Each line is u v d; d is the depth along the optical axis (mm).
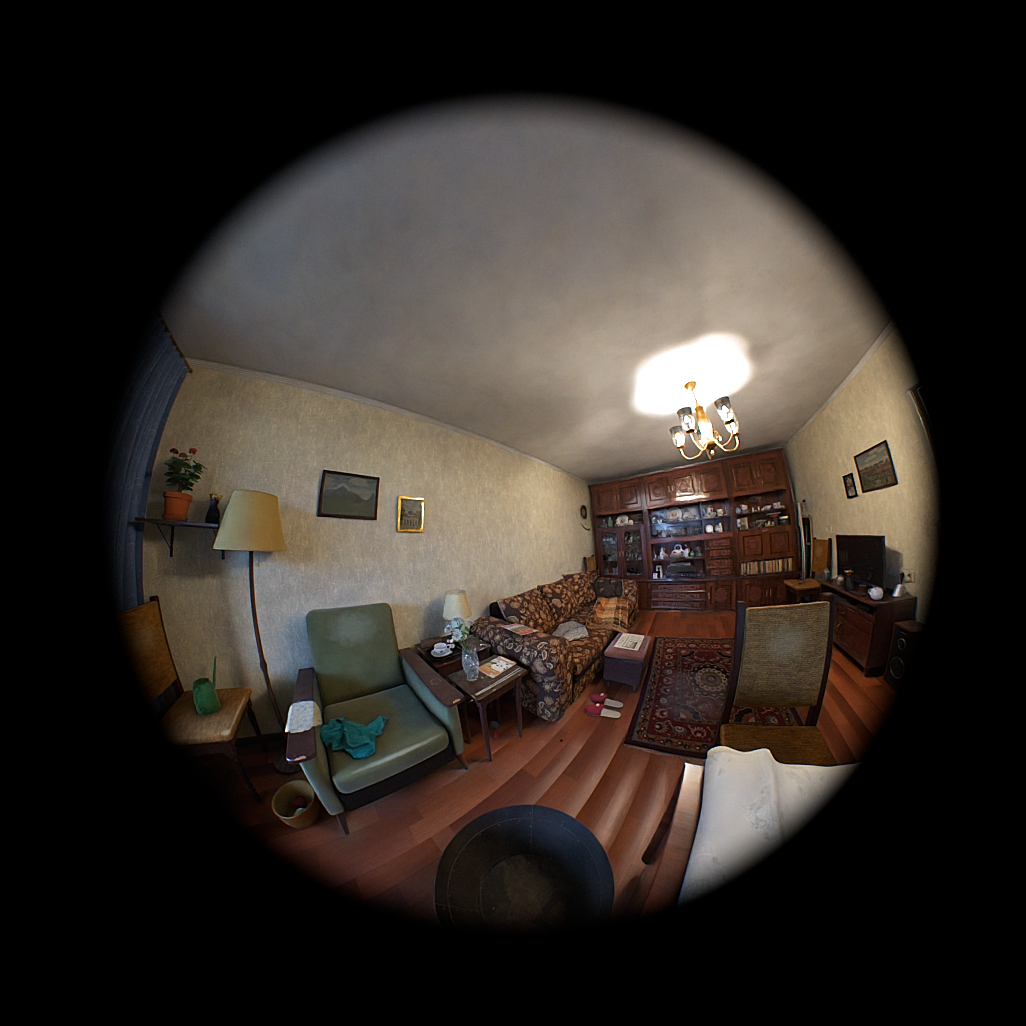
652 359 1078
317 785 241
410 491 1574
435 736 649
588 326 900
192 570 385
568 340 1011
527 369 1260
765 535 1949
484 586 2003
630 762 665
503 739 962
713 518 2691
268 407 769
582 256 520
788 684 317
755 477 2079
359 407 1278
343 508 1167
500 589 2149
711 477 2562
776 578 1733
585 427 2062
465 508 1962
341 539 1144
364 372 1048
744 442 2023
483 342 1011
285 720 558
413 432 1629
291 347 649
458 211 328
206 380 398
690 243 343
